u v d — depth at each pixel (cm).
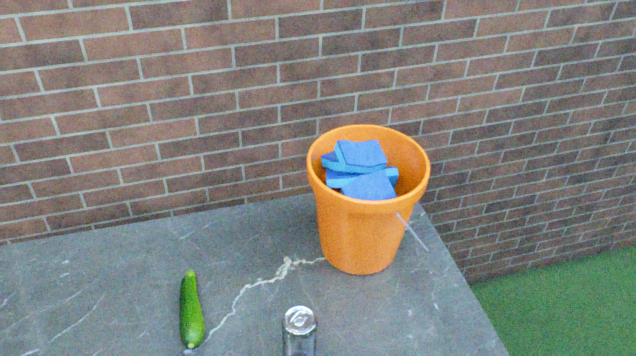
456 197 190.2
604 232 235.0
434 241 134.7
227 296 121.2
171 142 141.5
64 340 112.2
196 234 134.9
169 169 147.1
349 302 120.6
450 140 170.4
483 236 210.9
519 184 195.4
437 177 180.3
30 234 148.3
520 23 147.9
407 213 114.2
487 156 180.4
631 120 189.3
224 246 132.1
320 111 148.5
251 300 120.5
